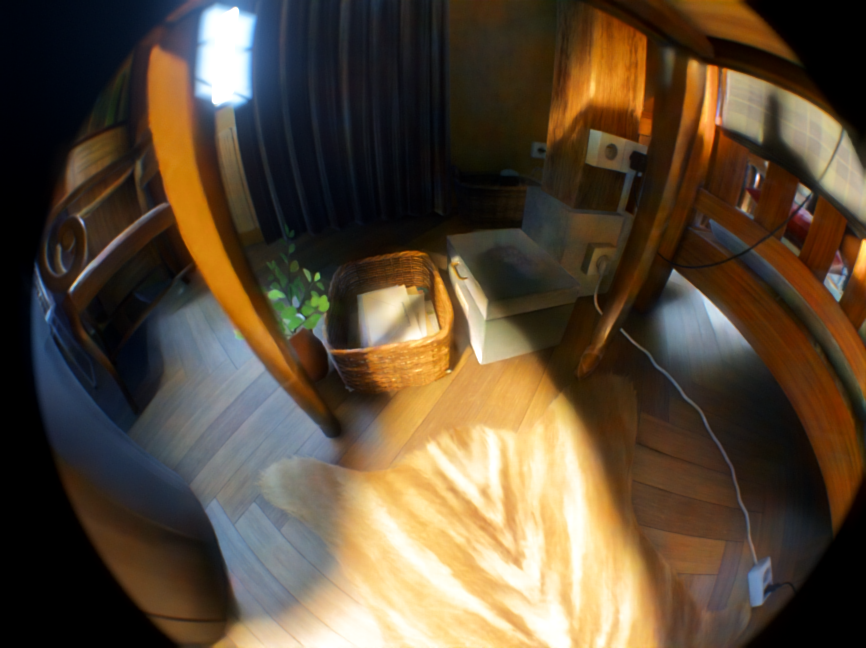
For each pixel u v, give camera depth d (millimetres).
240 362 521
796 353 219
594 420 437
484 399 490
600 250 588
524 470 379
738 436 362
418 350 436
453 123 971
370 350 405
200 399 424
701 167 364
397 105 778
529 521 314
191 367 488
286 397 467
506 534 300
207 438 360
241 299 189
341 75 611
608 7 82
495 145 1087
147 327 590
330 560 257
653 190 244
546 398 491
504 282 474
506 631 182
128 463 110
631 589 198
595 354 433
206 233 140
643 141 540
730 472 306
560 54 373
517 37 686
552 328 540
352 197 992
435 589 237
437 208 1134
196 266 865
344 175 921
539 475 370
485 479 368
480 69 799
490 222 1034
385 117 760
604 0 75
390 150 864
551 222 616
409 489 354
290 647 105
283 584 202
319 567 243
